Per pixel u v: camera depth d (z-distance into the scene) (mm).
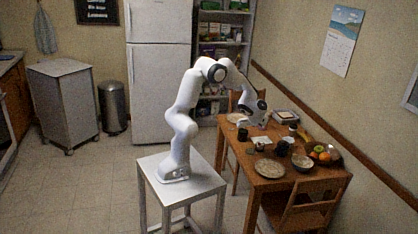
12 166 2674
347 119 1910
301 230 1832
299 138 2264
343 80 1928
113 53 3365
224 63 1544
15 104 2916
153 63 2860
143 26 2674
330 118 2079
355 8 1792
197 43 3247
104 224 2300
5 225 2219
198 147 3365
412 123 1457
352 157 1883
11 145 2653
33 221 2272
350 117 1882
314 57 2228
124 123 3511
